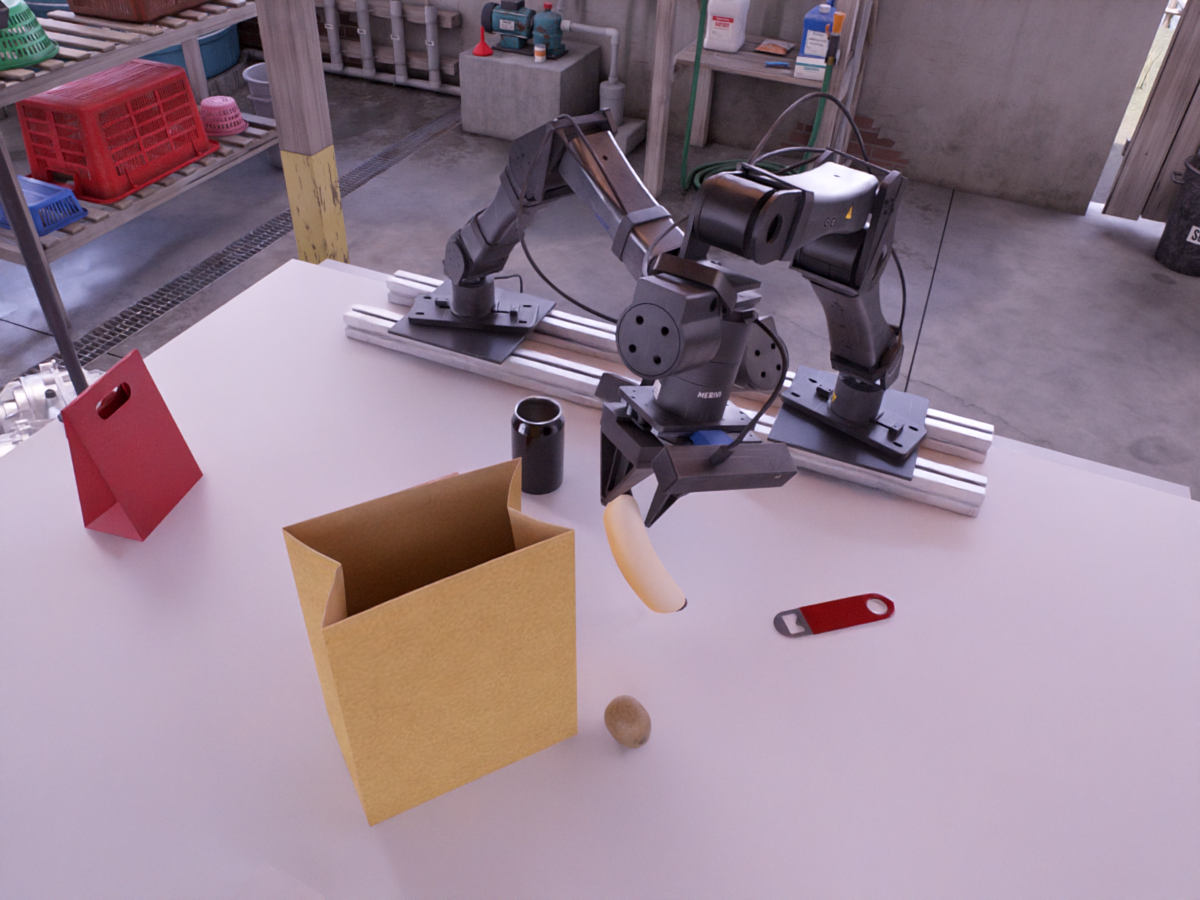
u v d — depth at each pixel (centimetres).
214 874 76.4
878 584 106.4
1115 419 293.0
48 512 108.6
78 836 78.2
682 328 64.8
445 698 75.8
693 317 65.9
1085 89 387.9
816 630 100.2
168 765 84.0
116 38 295.3
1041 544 113.0
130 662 92.6
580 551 108.2
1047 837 82.8
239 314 145.0
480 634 73.8
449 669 74.1
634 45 450.7
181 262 341.7
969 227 400.7
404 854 78.8
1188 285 369.4
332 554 76.6
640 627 99.7
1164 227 381.6
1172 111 378.4
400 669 71.1
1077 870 80.4
